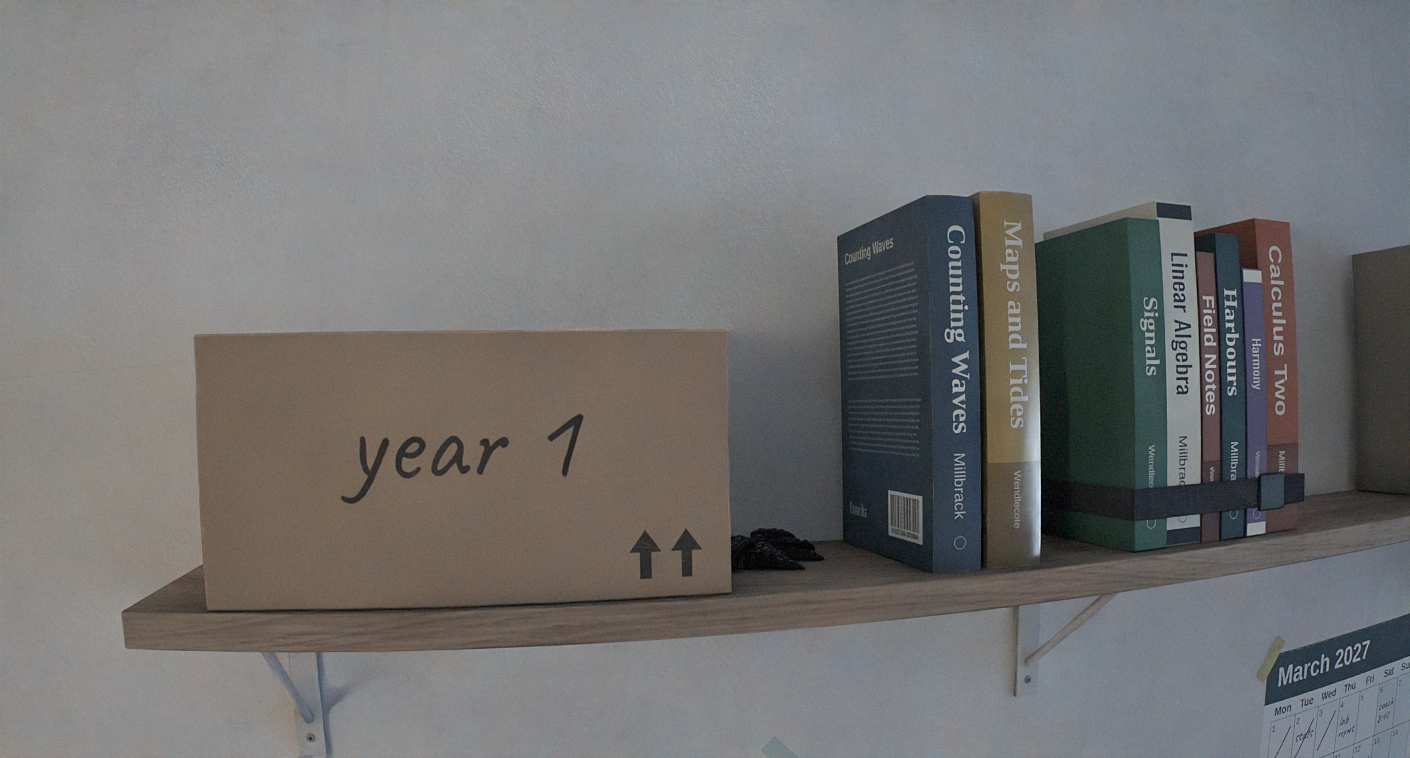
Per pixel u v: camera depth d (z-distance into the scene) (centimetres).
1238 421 67.1
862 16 79.4
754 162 76.9
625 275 74.4
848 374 74.8
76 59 63.7
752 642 76.3
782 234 77.4
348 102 69.4
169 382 65.9
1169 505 65.0
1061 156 83.9
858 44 79.3
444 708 70.5
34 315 63.0
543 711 72.3
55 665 62.8
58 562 63.2
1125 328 65.3
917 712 79.7
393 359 51.6
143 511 65.2
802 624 56.4
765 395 76.9
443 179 71.1
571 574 53.9
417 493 51.8
